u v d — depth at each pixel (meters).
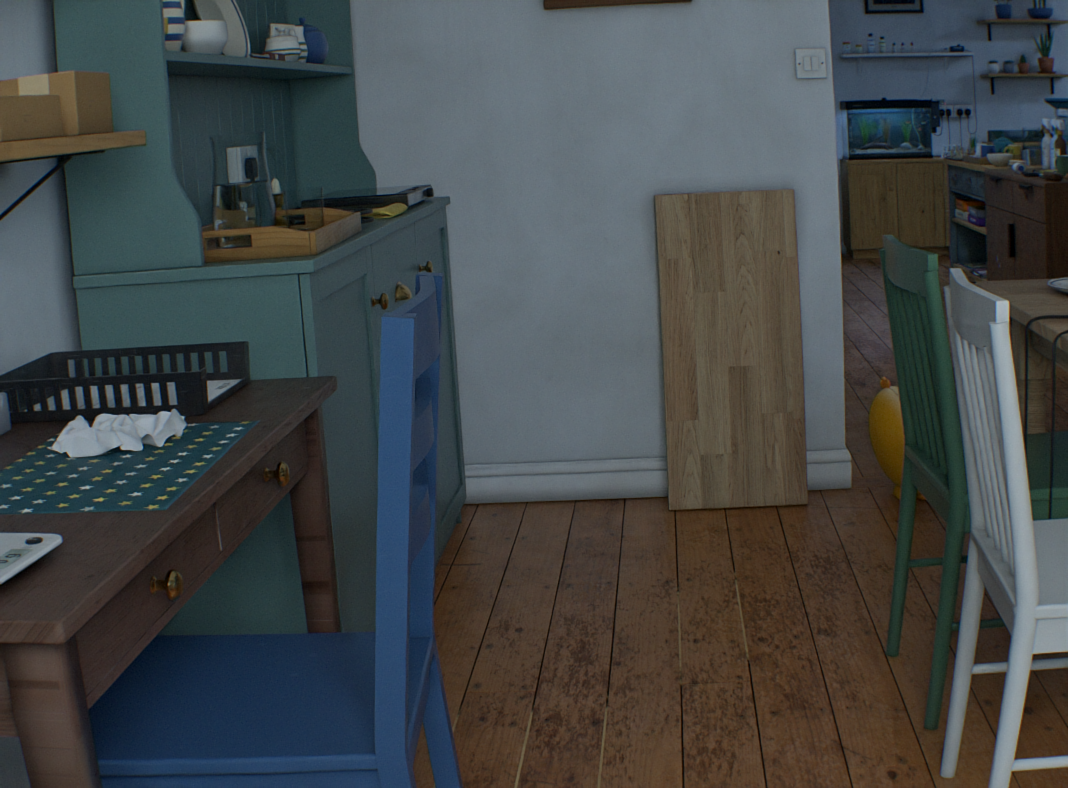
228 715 1.689
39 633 1.156
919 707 2.602
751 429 3.999
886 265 2.671
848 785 2.322
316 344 2.391
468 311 4.146
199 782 1.586
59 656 1.197
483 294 4.131
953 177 8.012
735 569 3.499
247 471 1.724
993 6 9.723
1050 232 5.872
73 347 2.437
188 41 2.687
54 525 1.450
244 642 1.937
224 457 1.716
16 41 2.206
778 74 3.919
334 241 2.577
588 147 4.015
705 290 3.996
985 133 9.922
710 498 4.021
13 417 2.006
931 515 3.805
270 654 1.888
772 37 3.899
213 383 2.176
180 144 2.936
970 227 7.756
